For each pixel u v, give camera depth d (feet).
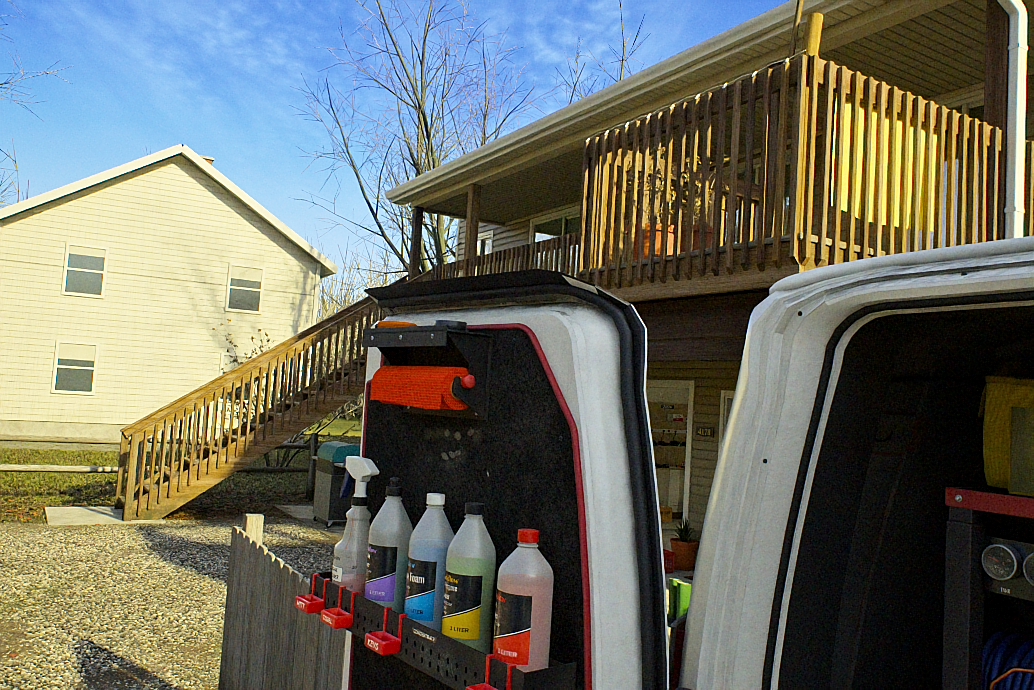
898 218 16.269
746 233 15.539
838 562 4.336
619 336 4.539
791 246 14.573
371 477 5.951
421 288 5.605
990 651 4.486
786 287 4.074
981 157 17.421
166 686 16.626
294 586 11.584
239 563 14.333
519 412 4.726
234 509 39.889
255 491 45.969
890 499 5.016
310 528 35.850
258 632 12.911
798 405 4.055
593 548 4.205
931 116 16.466
